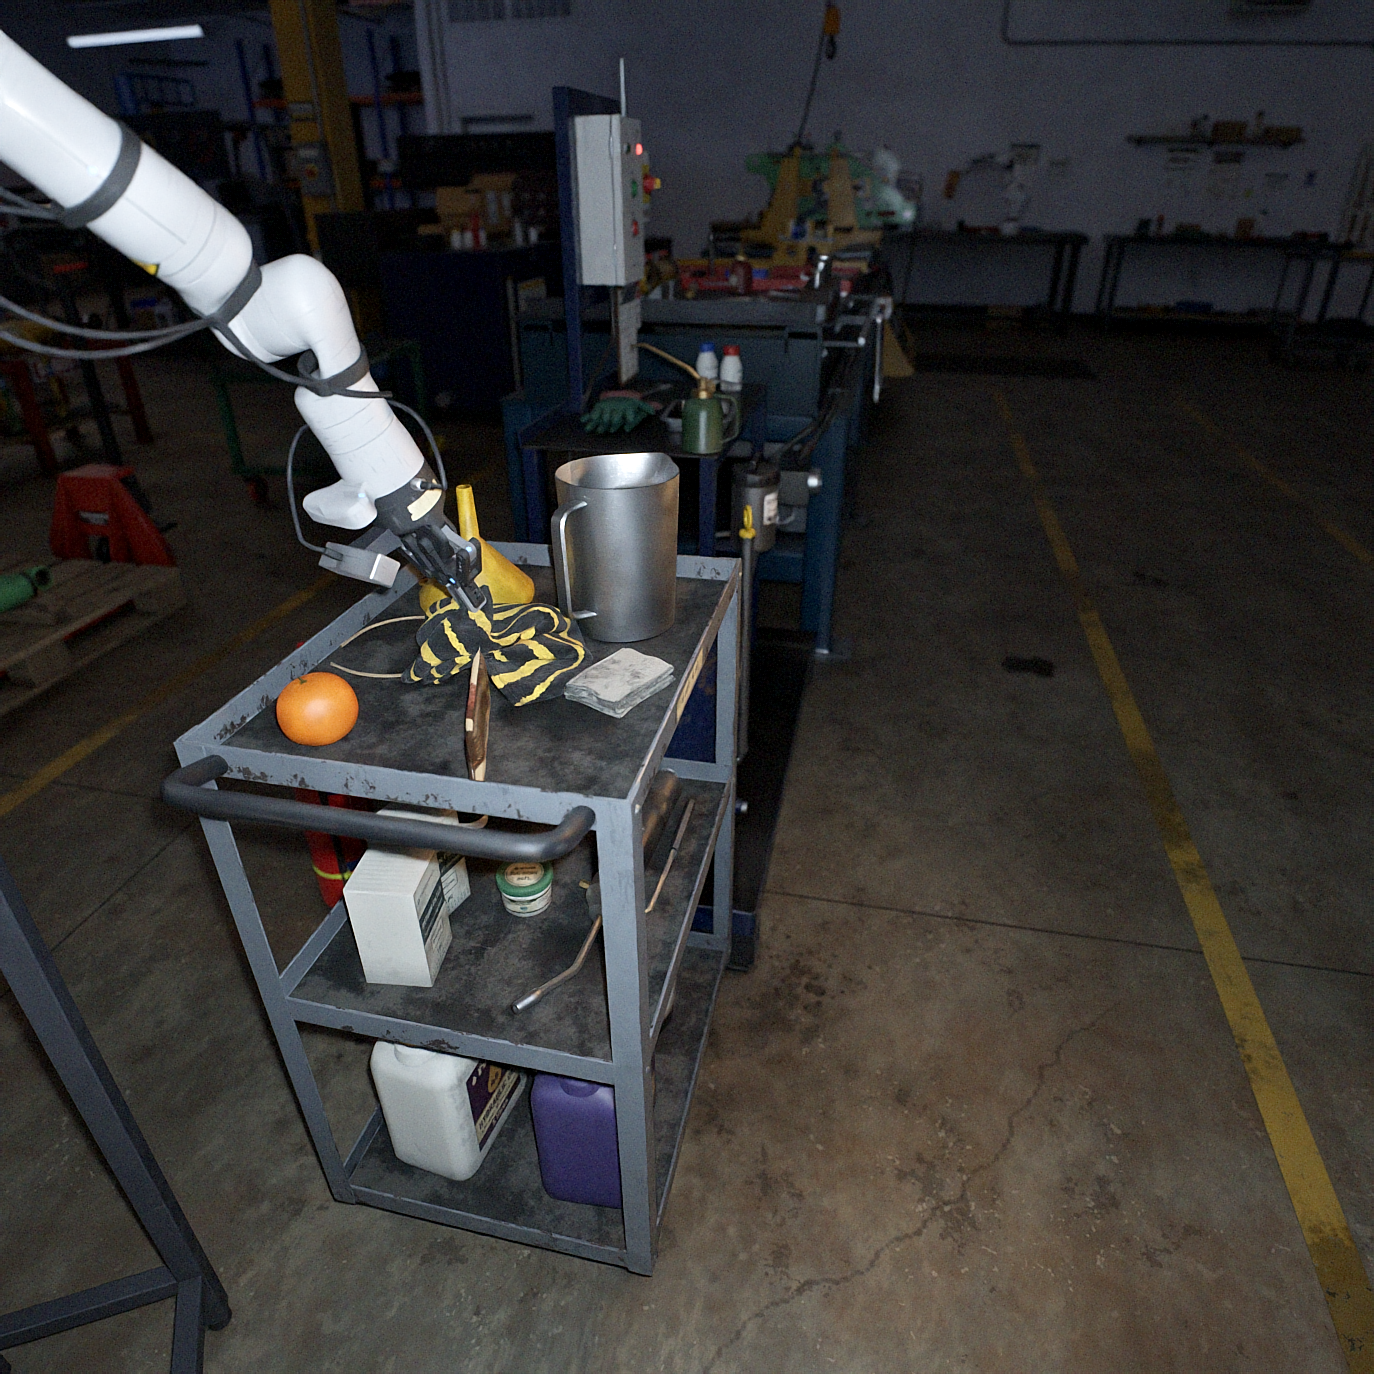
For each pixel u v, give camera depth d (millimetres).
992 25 8665
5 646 2618
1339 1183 1321
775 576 2746
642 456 1094
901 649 2882
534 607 983
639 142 1913
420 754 860
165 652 2892
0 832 2079
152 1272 1097
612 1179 1132
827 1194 1326
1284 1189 1316
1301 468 4728
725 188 9904
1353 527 3907
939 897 1884
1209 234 8636
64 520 3237
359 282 5402
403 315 5352
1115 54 8558
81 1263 1229
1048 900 1872
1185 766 2297
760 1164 1369
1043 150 9080
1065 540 3751
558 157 1797
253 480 4186
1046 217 9365
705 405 1687
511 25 9564
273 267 694
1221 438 5278
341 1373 1117
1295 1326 1150
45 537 3873
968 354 7851
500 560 1154
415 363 4687
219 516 4091
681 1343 1150
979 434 5336
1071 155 9047
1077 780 2247
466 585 902
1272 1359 1117
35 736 2449
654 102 9639
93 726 2494
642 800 791
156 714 2550
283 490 4431
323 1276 1222
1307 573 3437
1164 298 9481
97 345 4927
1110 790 2209
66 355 572
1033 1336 1151
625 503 974
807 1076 1506
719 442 1730
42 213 560
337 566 836
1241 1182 1328
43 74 530
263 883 1928
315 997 1028
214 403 6276
